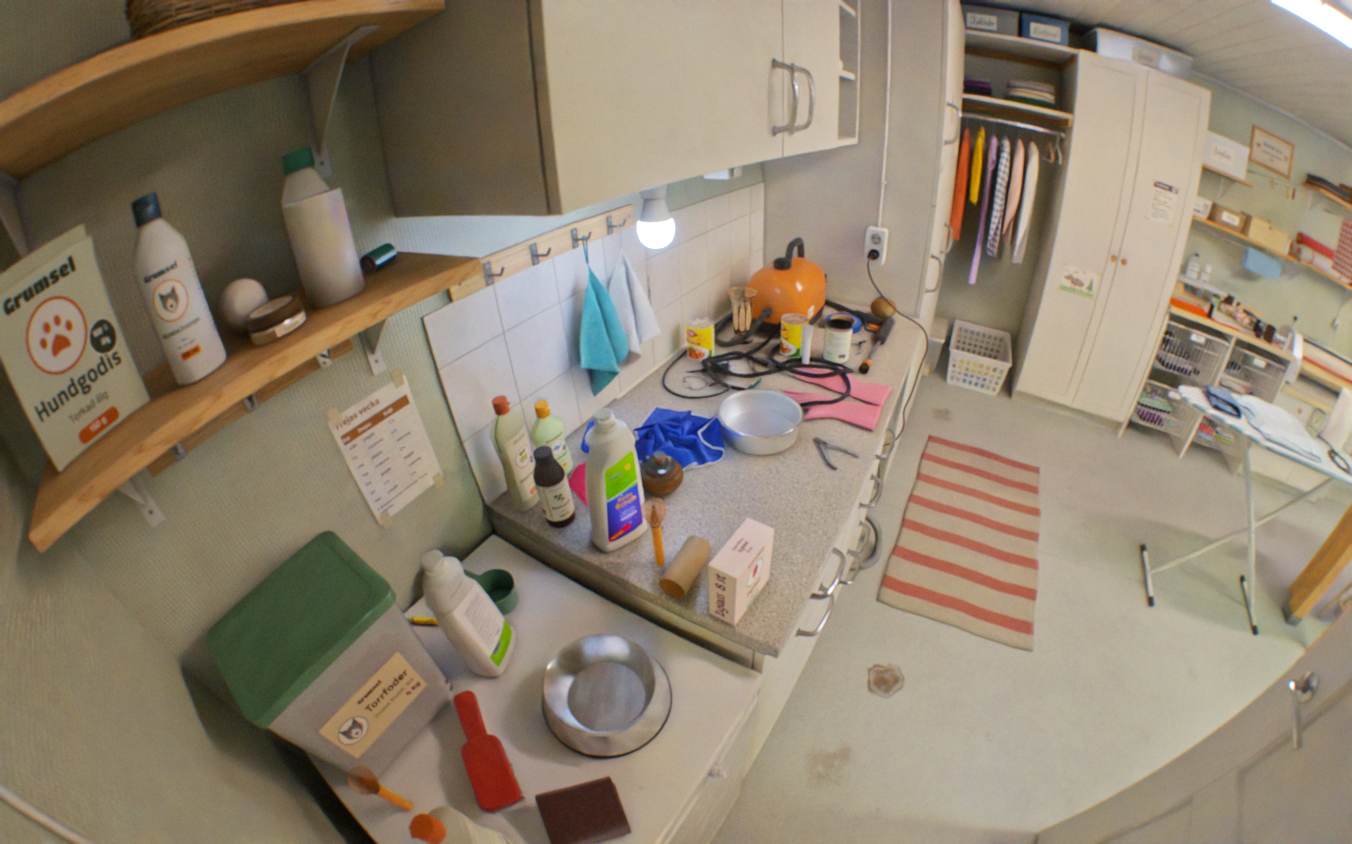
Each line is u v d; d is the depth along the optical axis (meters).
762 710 0.904
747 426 1.114
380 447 0.698
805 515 0.884
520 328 0.896
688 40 0.533
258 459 0.518
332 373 0.598
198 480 0.439
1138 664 1.263
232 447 0.479
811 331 1.281
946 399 2.793
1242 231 1.659
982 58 2.203
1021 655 1.424
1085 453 2.296
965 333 3.163
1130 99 1.518
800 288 1.393
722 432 1.077
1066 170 1.936
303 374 0.546
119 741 0.166
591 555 0.825
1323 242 1.303
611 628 0.758
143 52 0.143
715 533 0.859
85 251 0.199
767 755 1.267
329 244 0.405
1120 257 1.952
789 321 1.338
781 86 0.794
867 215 1.509
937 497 2.120
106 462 0.217
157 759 0.203
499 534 0.976
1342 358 1.335
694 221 1.315
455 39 0.402
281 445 0.547
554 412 1.044
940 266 1.503
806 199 1.587
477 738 0.556
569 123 0.428
